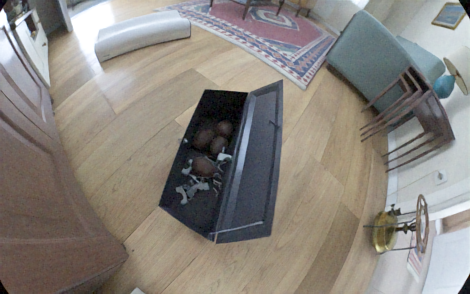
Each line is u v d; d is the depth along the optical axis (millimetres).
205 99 489
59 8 555
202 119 578
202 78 675
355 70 864
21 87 134
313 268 415
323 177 591
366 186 635
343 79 1090
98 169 406
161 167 470
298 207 511
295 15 1814
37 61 252
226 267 379
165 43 757
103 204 367
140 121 519
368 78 826
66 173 252
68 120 433
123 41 592
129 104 537
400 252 491
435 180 324
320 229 488
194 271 355
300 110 730
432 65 395
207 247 397
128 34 590
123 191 405
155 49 717
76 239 145
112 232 340
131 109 530
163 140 510
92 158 413
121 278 281
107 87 547
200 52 767
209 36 873
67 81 503
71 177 267
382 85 769
